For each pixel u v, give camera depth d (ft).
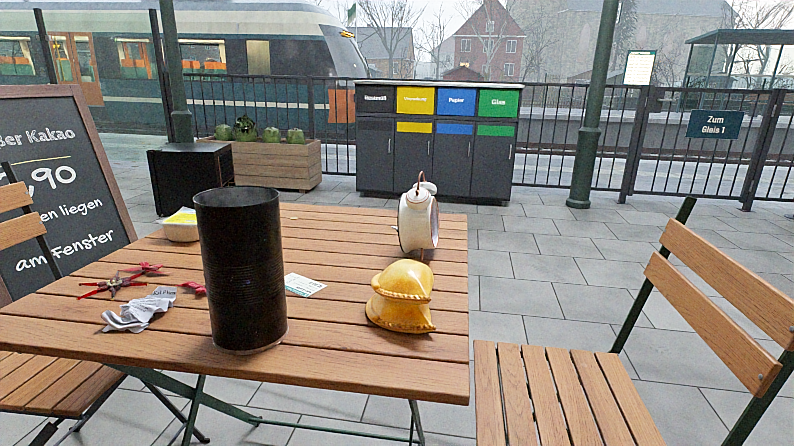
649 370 5.599
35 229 3.667
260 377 1.736
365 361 1.806
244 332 1.794
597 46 11.312
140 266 2.618
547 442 2.559
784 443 4.515
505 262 8.749
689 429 4.666
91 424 4.531
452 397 1.637
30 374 3.012
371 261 2.772
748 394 5.213
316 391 5.081
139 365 1.805
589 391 2.986
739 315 6.980
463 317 2.155
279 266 1.838
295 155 12.967
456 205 12.509
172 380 3.076
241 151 13.197
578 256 9.136
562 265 8.677
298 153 12.931
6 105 5.550
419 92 11.727
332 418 4.690
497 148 11.855
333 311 2.179
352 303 2.259
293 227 3.358
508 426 2.671
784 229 11.167
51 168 5.938
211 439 4.385
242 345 1.812
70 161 6.166
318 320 2.108
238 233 1.655
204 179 10.656
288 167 13.125
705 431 4.644
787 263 9.053
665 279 2.950
